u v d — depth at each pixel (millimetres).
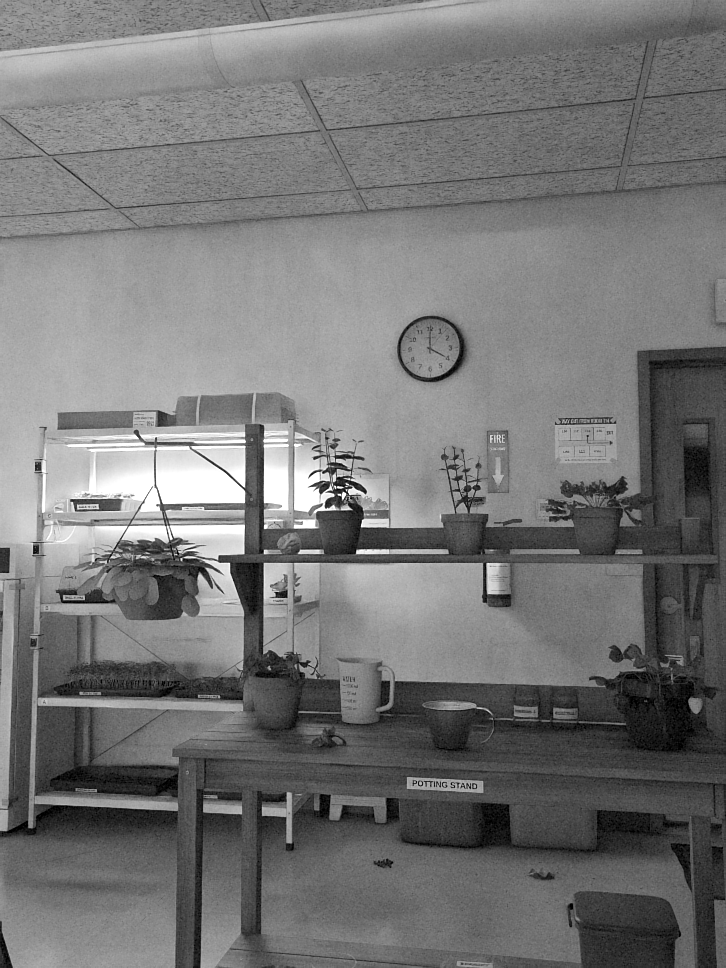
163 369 4675
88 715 4535
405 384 4416
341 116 3518
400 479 4387
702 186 4204
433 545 2370
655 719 1941
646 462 4154
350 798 4210
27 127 3618
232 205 4426
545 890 3371
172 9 2826
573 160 3928
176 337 4673
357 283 4500
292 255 4578
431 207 4449
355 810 4314
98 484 4701
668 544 2254
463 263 4401
